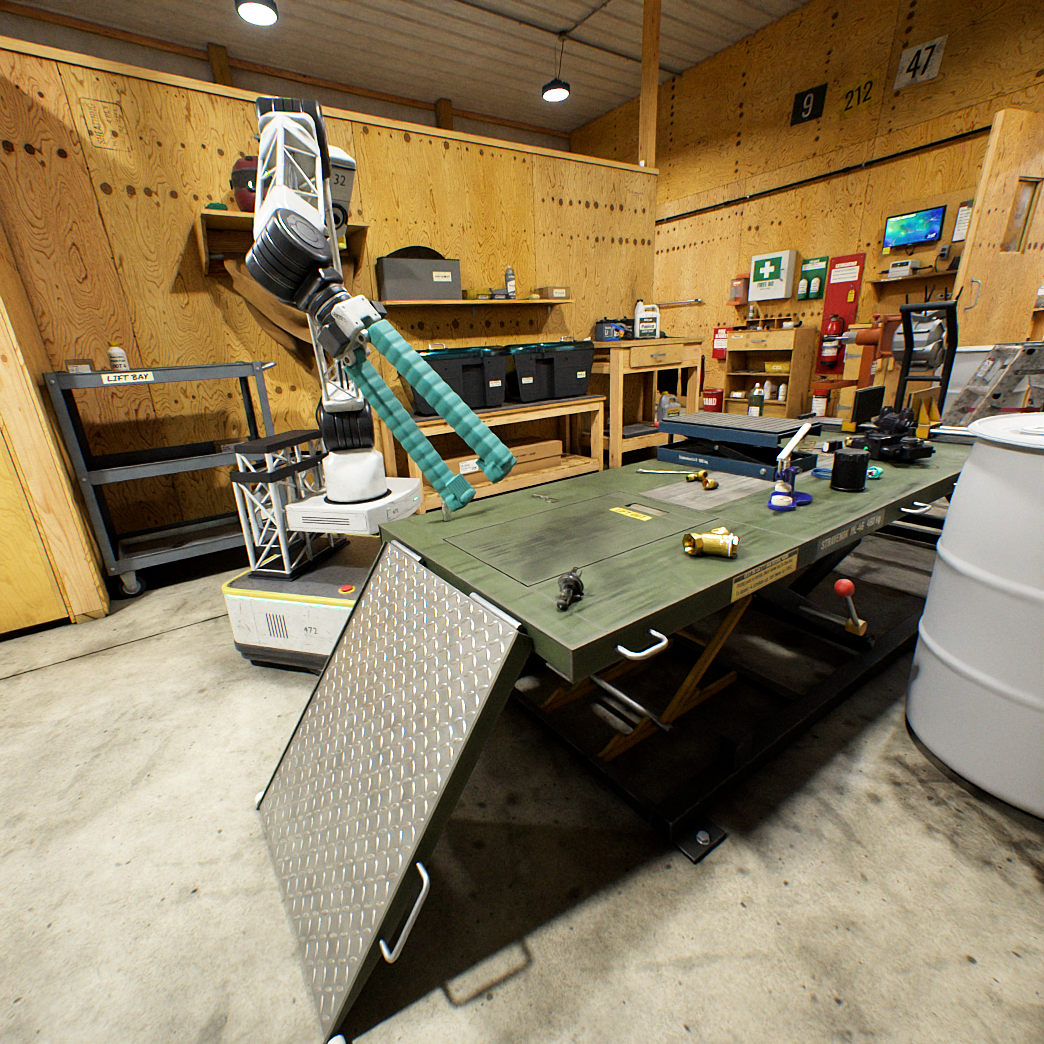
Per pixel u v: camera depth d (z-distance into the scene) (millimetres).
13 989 881
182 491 2818
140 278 2514
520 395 3399
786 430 1427
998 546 1009
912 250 4663
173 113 2448
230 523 2736
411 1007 814
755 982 822
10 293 1929
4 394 1797
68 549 1990
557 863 1019
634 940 884
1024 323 4146
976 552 1052
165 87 2414
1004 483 999
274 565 1714
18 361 1797
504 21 4893
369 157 2943
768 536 1068
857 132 4820
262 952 900
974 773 1110
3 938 958
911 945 864
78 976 890
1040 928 884
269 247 713
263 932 930
